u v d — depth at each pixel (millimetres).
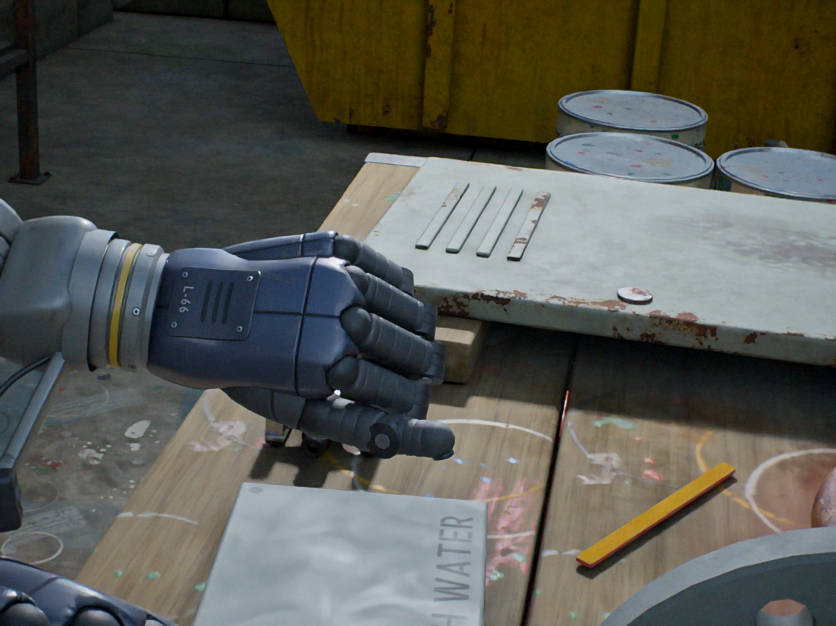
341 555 743
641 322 970
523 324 990
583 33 3928
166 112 4411
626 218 1150
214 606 695
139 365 677
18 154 3953
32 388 2649
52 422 2529
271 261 671
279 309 653
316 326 646
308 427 661
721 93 3924
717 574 421
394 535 764
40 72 4795
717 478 862
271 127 4314
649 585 440
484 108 4049
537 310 984
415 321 680
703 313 977
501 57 3990
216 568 726
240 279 664
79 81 4708
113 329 662
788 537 423
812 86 3875
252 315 655
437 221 1109
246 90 4698
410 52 4027
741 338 959
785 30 3835
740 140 3961
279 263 667
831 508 680
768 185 2393
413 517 782
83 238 670
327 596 709
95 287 660
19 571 390
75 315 656
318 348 642
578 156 2486
